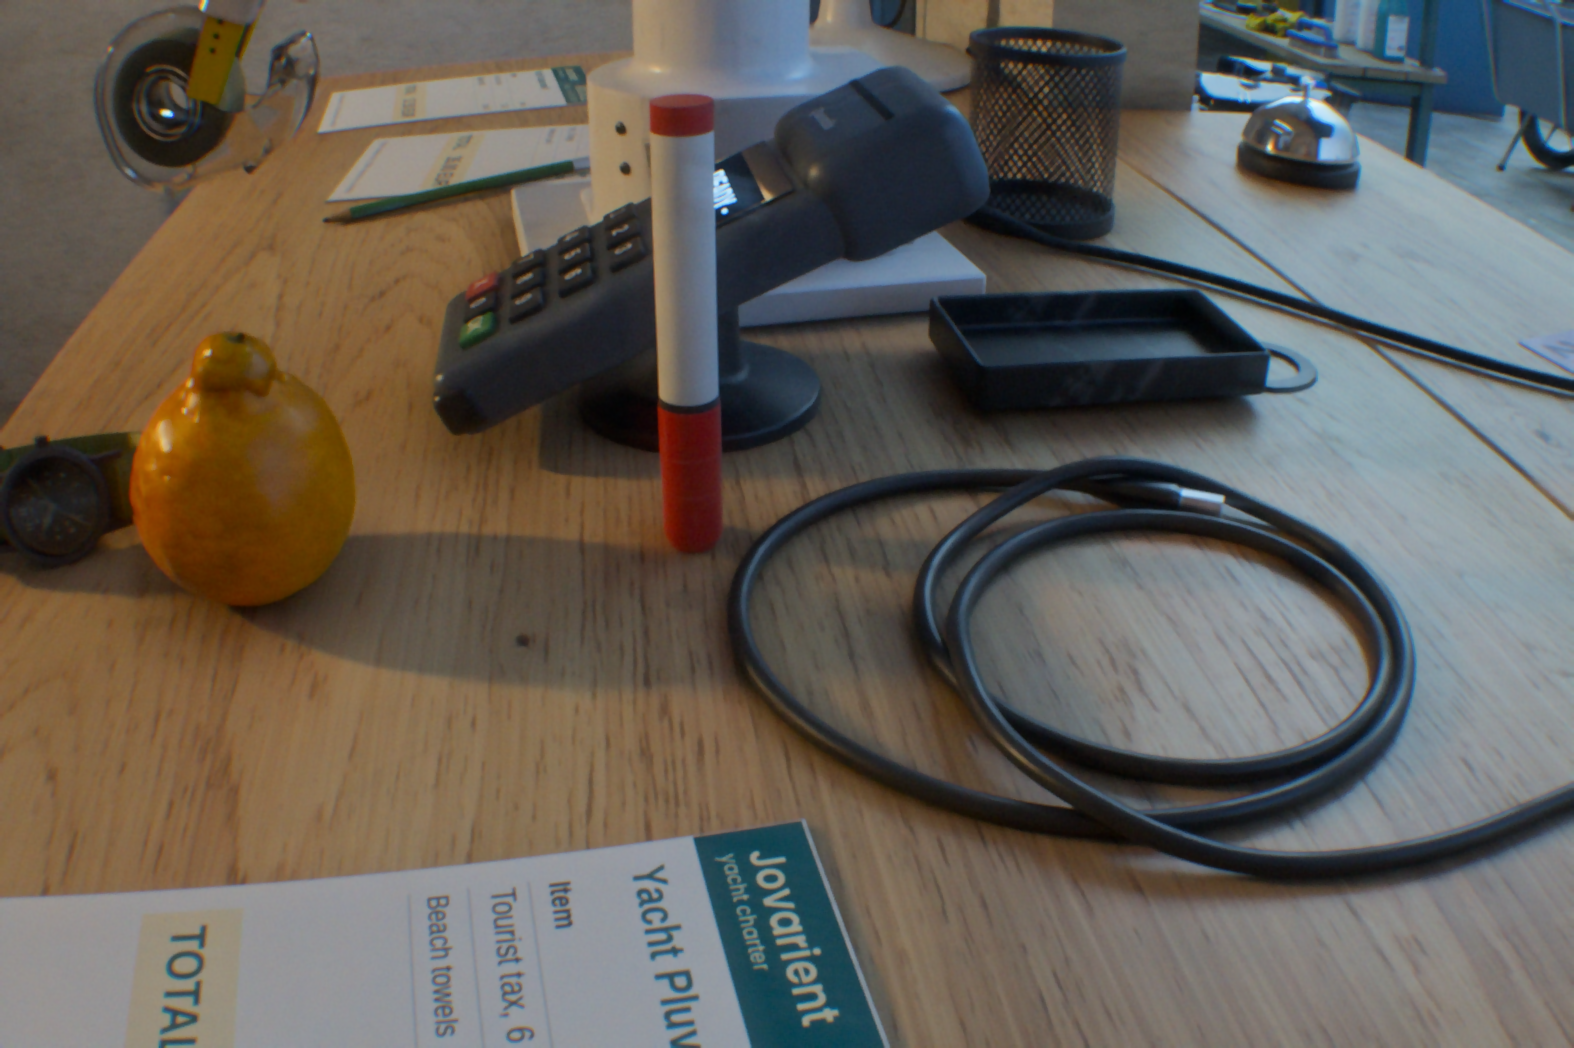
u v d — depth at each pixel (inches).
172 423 13.57
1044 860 11.43
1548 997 9.48
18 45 82.91
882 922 10.82
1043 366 18.70
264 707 13.15
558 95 37.83
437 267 24.85
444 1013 9.71
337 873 11.12
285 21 86.93
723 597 15.11
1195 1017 9.76
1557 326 23.32
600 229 19.08
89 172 89.03
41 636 14.06
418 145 33.09
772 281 17.26
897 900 11.04
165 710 13.01
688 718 13.21
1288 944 10.38
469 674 13.78
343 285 24.13
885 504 16.96
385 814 11.84
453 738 12.85
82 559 15.59
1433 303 24.01
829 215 16.91
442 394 17.23
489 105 36.97
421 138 33.75
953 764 12.61
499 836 11.66
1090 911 10.86
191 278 24.87
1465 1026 9.35
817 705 13.41
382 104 37.88
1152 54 36.94
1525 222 155.60
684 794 12.23
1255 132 31.36
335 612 14.72
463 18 89.48
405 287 23.92
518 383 17.31
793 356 20.36
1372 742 12.32
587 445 18.34
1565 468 18.00
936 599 15.09
